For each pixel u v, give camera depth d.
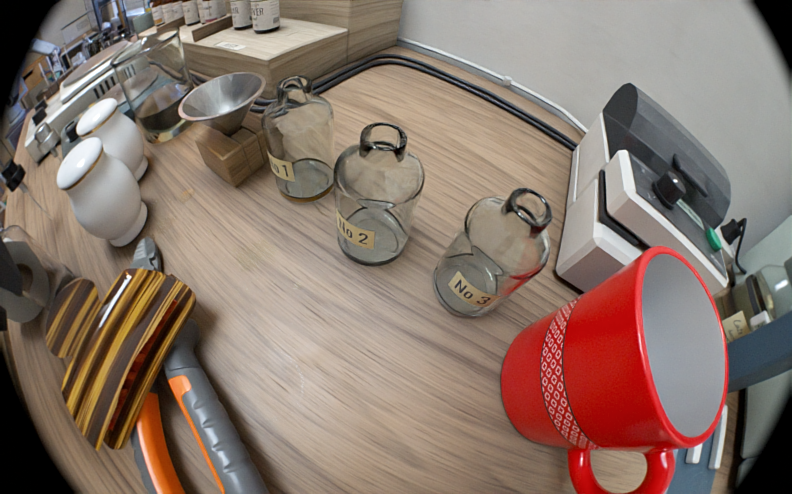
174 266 0.135
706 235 0.115
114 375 0.061
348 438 0.107
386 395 0.122
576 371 0.078
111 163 0.104
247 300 0.136
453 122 0.258
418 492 0.095
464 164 0.224
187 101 0.136
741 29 0.083
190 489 0.070
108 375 0.059
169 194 0.163
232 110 0.131
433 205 0.193
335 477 0.094
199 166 0.182
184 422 0.090
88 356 0.055
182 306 0.101
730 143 0.180
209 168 0.182
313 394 0.116
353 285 0.152
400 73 0.306
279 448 0.097
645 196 0.116
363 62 0.303
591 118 0.308
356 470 0.098
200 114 0.146
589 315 0.084
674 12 0.140
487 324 0.151
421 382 0.128
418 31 0.351
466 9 0.292
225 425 0.084
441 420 0.118
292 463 0.094
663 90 0.215
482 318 0.152
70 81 0.155
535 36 0.274
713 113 0.179
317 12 0.260
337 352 0.130
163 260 0.136
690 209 0.126
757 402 0.084
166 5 0.260
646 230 0.123
